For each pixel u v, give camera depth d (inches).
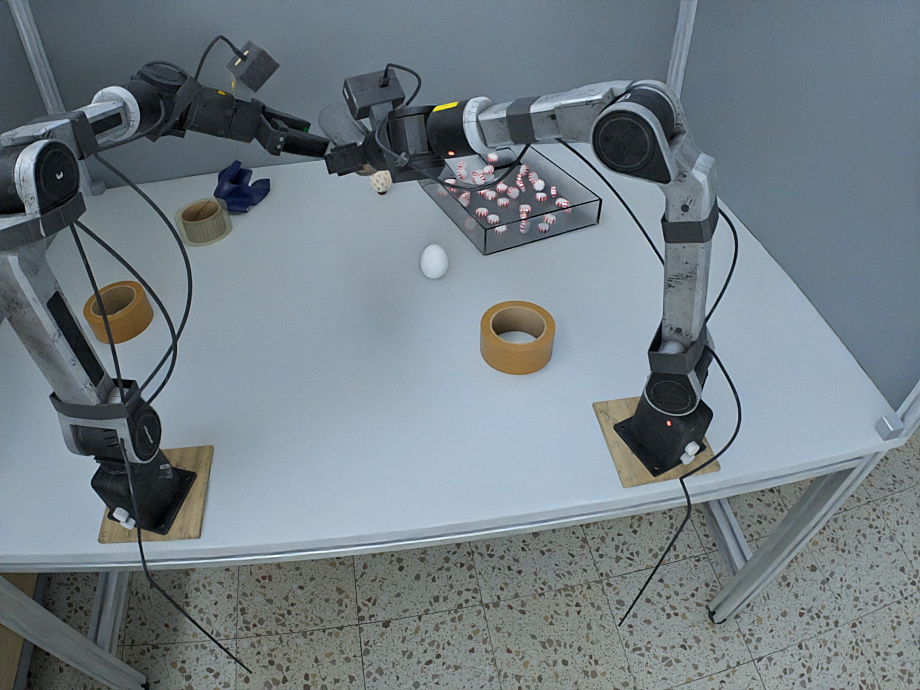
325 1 41.69
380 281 38.01
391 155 23.76
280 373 31.98
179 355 33.03
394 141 23.88
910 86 24.83
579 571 53.92
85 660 35.91
